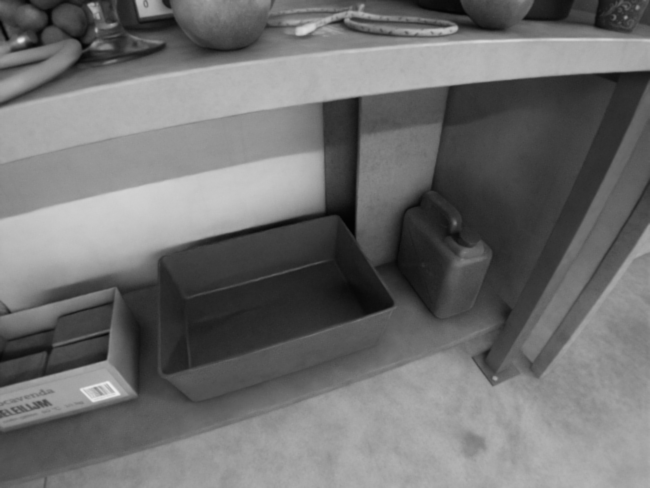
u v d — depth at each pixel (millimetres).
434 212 918
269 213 1124
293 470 818
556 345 875
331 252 1074
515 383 961
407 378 994
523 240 919
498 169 945
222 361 659
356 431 886
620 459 775
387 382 987
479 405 920
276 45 288
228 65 244
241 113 268
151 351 860
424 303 951
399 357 829
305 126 981
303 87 271
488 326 883
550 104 737
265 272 1033
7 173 778
